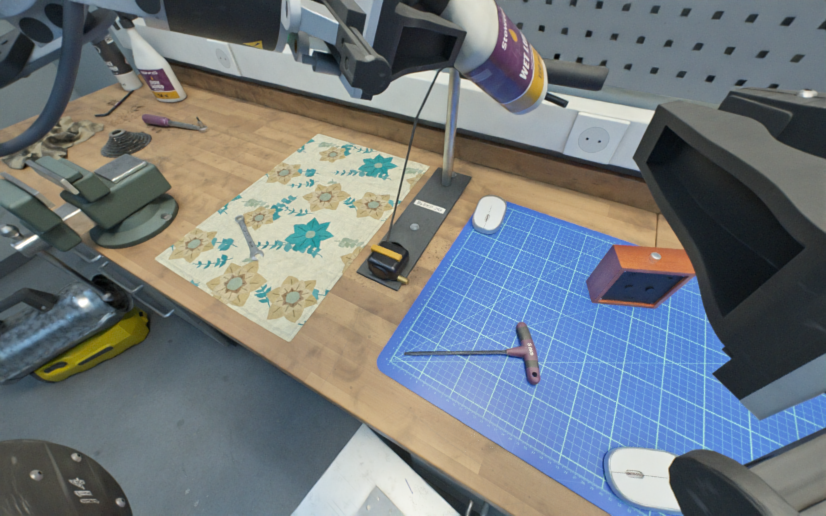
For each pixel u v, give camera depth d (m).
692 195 0.089
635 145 0.555
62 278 1.737
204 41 0.898
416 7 0.169
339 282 0.569
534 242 0.609
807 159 0.064
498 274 0.565
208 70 1.064
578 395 0.433
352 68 0.106
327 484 0.728
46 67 1.623
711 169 0.083
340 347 0.491
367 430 0.796
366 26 0.125
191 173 0.796
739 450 0.387
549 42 0.541
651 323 0.496
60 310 1.196
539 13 0.521
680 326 0.491
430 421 0.421
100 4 0.105
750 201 0.074
